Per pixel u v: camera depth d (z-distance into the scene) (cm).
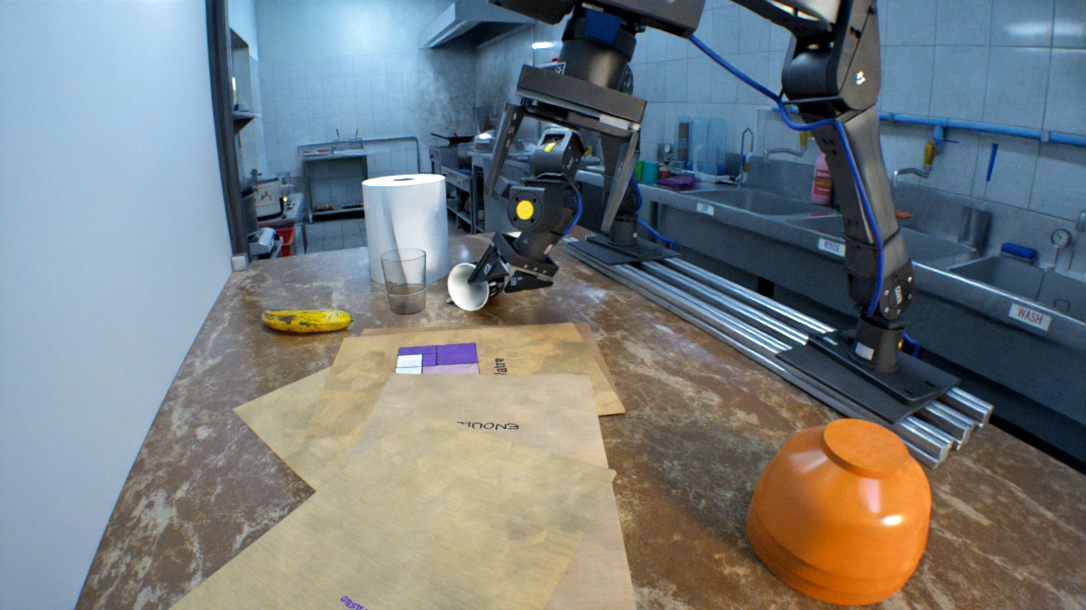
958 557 30.9
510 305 88.5
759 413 54.6
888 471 29.5
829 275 129.1
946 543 32.6
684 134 247.1
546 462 47.9
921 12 129.0
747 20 205.5
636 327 78.8
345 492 43.1
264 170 531.7
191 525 37.6
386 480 45.1
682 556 36.1
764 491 36.2
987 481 38.4
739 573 33.8
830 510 29.9
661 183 216.3
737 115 225.6
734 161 230.5
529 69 35.8
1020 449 41.7
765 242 151.4
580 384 61.8
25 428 27.3
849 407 52.1
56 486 29.6
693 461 47.4
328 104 562.4
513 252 75.9
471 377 63.6
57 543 27.6
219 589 31.5
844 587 28.9
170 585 31.2
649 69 284.7
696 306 78.8
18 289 28.9
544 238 76.5
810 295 136.6
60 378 33.5
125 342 48.1
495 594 33.2
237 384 61.7
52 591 25.1
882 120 151.3
